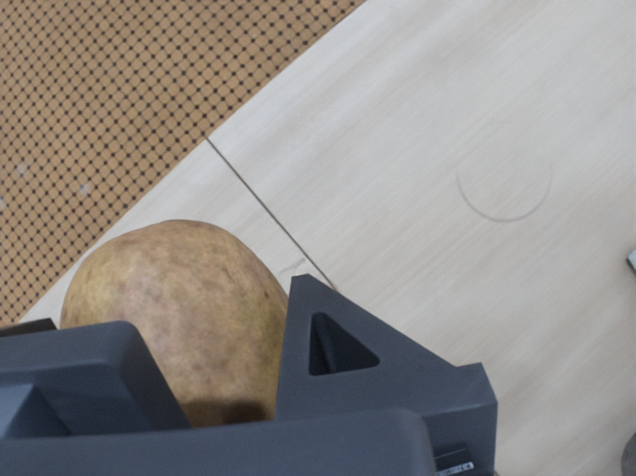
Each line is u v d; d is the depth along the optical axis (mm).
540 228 252
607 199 249
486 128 251
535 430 259
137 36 996
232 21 981
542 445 259
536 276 254
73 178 1023
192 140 1001
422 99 252
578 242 251
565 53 245
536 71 247
